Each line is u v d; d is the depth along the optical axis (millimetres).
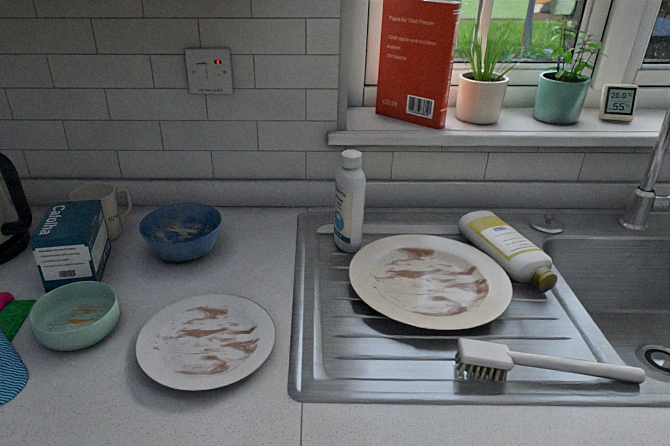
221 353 725
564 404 651
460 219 996
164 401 658
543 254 875
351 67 1144
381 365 717
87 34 956
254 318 776
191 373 693
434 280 879
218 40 958
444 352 739
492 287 841
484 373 681
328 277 899
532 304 834
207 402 656
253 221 1063
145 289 862
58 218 860
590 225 1044
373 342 757
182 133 1050
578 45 1031
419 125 1072
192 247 885
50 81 1001
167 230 989
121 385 681
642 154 1058
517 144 1028
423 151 1062
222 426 625
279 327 780
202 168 1089
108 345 746
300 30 947
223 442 605
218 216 957
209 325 776
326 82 994
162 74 991
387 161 1074
